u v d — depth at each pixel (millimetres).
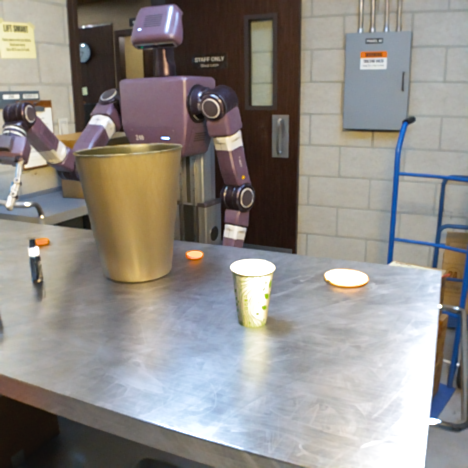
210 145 1853
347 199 3154
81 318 938
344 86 2977
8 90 2159
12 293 1062
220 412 648
